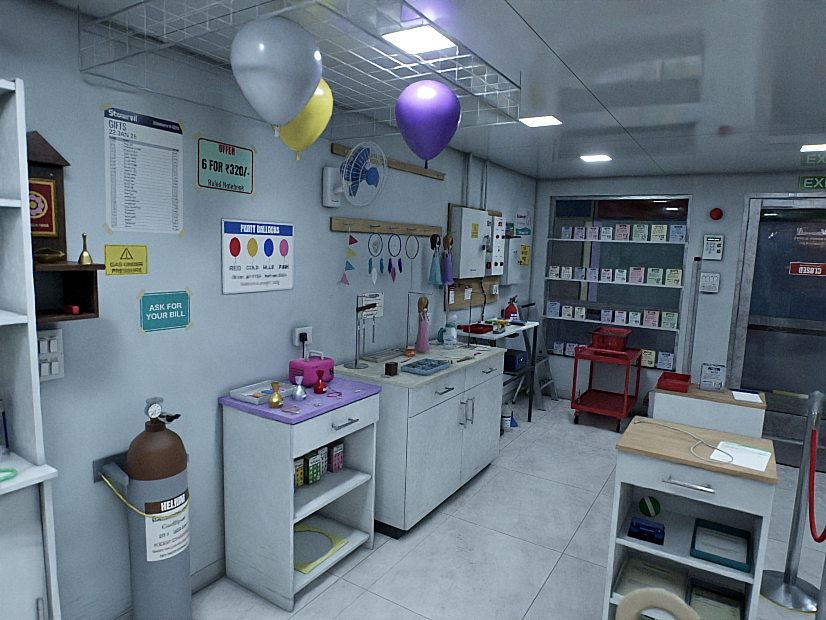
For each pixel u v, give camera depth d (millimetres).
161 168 1950
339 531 2652
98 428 1846
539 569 2522
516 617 2185
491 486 3390
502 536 2804
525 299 5444
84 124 1709
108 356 1853
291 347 2625
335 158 2765
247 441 2208
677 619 876
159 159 1940
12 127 1319
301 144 1940
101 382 1840
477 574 2468
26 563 1412
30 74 1565
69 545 1796
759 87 2174
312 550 2479
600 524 2958
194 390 2169
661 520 1946
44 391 1686
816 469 3788
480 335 3808
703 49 1798
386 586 2358
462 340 4273
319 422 2184
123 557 1970
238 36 1426
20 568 1400
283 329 2567
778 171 4275
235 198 2250
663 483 1690
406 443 2644
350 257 2951
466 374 3119
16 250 1367
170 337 2053
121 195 1834
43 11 1575
